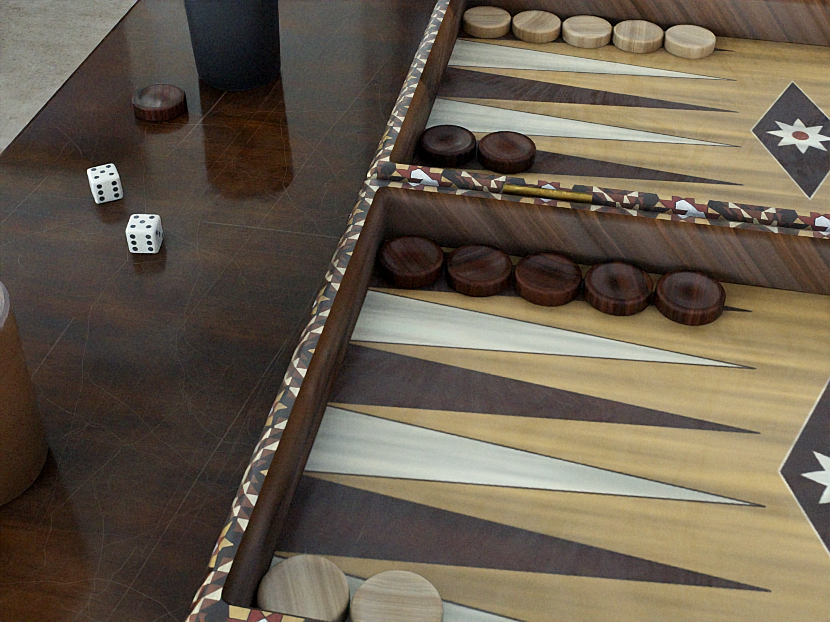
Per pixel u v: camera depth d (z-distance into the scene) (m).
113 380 0.436
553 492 0.383
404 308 0.458
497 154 0.538
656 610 0.347
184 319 0.464
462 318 0.454
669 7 0.645
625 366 0.433
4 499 0.384
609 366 0.432
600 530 0.371
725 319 0.455
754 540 0.368
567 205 0.469
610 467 0.392
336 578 0.346
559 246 0.478
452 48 0.635
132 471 0.400
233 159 0.560
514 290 0.468
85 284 0.482
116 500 0.389
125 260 0.495
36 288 0.479
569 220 0.468
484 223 0.478
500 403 0.416
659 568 0.359
